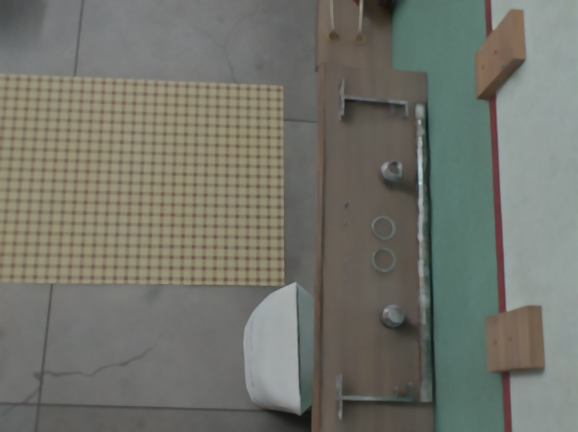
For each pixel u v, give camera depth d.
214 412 2.152
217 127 2.367
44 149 2.283
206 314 2.220
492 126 1.033
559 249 0.819
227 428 2.145
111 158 2.301
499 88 1.017
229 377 2.181
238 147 2.358
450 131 1.213
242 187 2.326
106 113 2.335
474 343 1.054
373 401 1.204
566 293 0.798
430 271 1.271
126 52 2.402
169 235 2.261
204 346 2.195
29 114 2.305
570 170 0.805
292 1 2.519
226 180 2.326
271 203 2.324
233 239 2.281
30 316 2.159
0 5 2.392
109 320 2.182
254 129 2.380
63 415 2.101
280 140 2.381
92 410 2.114
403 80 1.356
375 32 1.645
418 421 1.204
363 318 1.236
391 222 1.280
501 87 1.010
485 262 1.031
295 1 2.520
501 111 1.005
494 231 1.005
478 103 1.093
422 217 1.274
